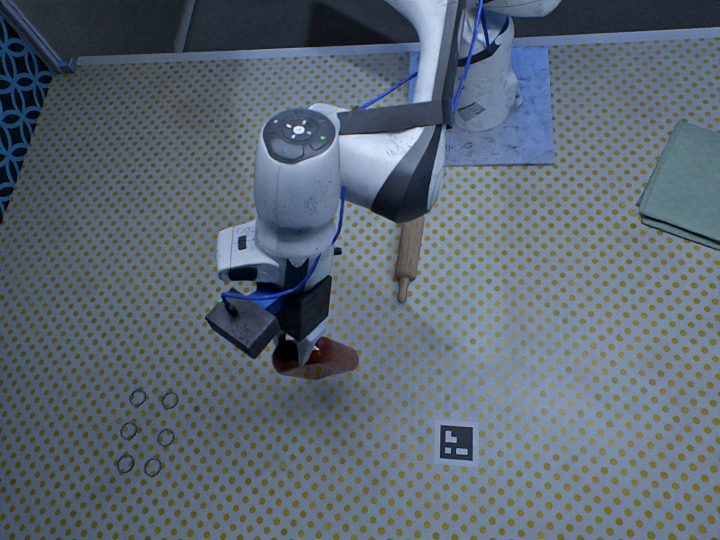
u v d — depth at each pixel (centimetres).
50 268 126.5
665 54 126.0
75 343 118.5
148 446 108.0
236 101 137.8
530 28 233.1
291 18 253.7
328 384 107.8
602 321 105.4
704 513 91.5
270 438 105.4
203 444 106.7
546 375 103.0
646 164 116.4
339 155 56.3
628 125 120.4
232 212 125.7
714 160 112.1
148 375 113.6
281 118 55.4
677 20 224.5
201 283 119.9
